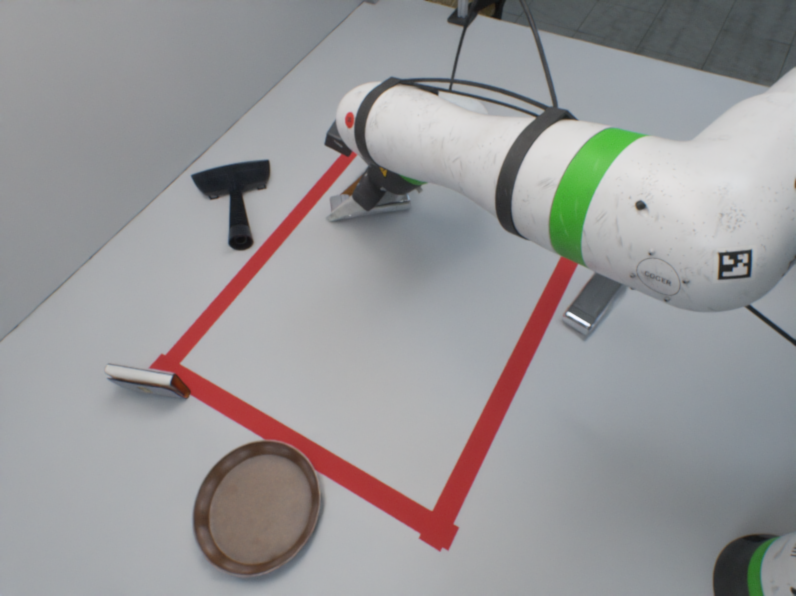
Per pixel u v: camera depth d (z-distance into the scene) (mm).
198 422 827
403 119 606
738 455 764
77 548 738
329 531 733
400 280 955
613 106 1181
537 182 463
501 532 722
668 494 740
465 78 1260
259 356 884
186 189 1103
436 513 739
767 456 762
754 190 367
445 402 826
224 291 959
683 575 687
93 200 971
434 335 891
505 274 951
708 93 1189
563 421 801
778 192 368
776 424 786
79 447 815
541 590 684
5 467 804
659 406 807
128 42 910
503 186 491
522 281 941
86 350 906
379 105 637
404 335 893
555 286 932
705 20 2617
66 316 945
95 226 996
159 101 1010
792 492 735
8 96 782
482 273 955
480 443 789
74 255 982
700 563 693
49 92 830
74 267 992
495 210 526
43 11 779
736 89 1191
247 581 705
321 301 938
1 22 739
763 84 2340
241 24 1112
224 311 936
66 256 968
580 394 823
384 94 643
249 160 1142
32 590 713
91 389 866
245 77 1182
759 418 791
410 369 859
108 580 714
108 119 933
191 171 1131
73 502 771
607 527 720
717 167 382
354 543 723
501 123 526
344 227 1028
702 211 371
